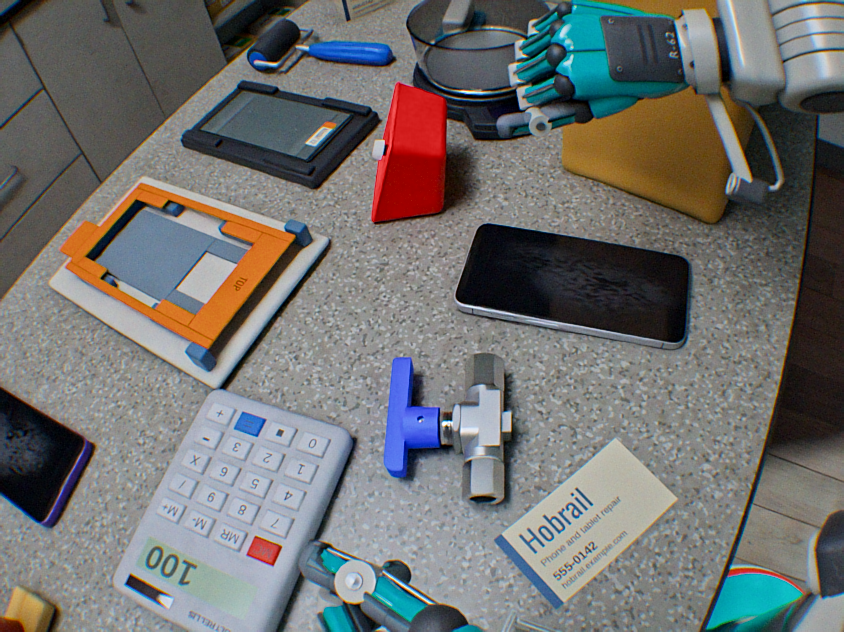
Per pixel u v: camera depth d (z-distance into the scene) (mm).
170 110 1783
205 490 329
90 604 308
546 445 339
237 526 316
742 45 234
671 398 343
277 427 350
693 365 353
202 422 360
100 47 1451
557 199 444
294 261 429
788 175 432
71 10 1310
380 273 426
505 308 384
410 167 407
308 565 144
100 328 434
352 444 352
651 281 382
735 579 925
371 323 403
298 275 423
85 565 324
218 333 385
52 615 300
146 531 317
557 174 459
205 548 309
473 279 399
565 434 341
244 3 1900
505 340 382
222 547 309
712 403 337
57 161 1474
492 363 347
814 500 1108
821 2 214
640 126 386
